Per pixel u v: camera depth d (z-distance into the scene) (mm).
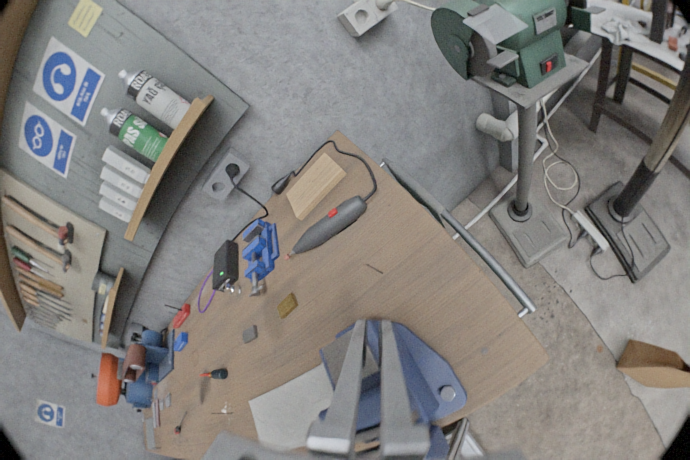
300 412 292
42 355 441
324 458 57
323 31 438
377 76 568
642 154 477
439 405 189
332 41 463
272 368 379
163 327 931
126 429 639
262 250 548
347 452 55
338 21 429
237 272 613
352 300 349
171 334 799
